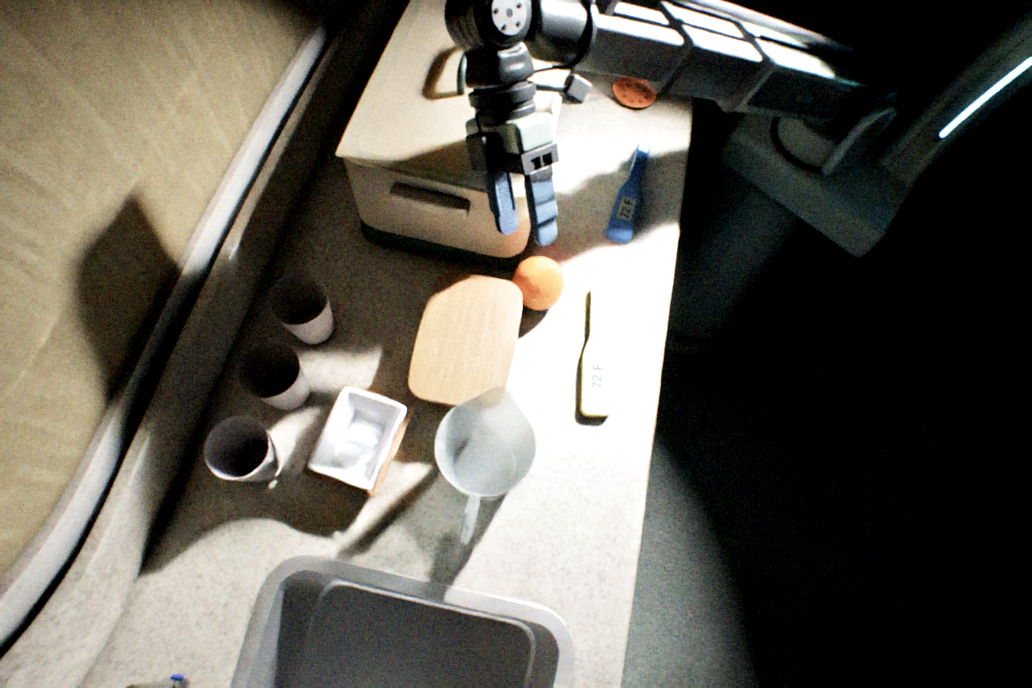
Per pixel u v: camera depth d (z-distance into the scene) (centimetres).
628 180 93.8
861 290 200.8
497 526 72.4
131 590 65.1
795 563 161.7
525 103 55.8
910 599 160.0
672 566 158.7
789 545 163.6
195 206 69.2
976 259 212.2
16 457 51.0
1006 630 159.6
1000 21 222.3
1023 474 178.7
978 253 213.5
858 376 187.2
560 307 85.4
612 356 83.0
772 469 172.2
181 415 69.2
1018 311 204.1
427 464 74.6
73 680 60.6
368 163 69.2
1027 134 238.4
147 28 54.3
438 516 72.2
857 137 93.2
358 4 93.2
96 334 56.8
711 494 167.6
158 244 63.7
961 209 221.7
